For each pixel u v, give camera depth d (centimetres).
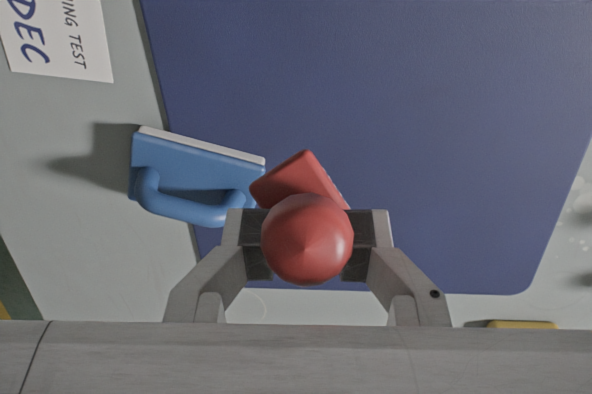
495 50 30.7
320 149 36.5
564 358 10.0
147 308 51.4
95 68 33.8
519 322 47.7
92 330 10.7
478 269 43.5
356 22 30.2
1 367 10.0
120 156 38.7
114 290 49.9
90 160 39.2
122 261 46.9
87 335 10.6
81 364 10.0
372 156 36.5
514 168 36.3
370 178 37.9
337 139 35.8
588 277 43.6
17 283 191.4
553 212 38.7
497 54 30.9
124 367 10.0
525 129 34.1
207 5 30.2
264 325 10.8
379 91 33.1
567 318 47.4
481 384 9.6
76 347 10.3
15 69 34.3
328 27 30.5
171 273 47.5
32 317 205.8
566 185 36.9
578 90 32.0
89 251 46.3
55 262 47.7
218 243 43.8
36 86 35.2
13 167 40.2
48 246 46.2
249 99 34.2
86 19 31.6
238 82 33.4
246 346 10.3
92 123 36.9
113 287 49.5
